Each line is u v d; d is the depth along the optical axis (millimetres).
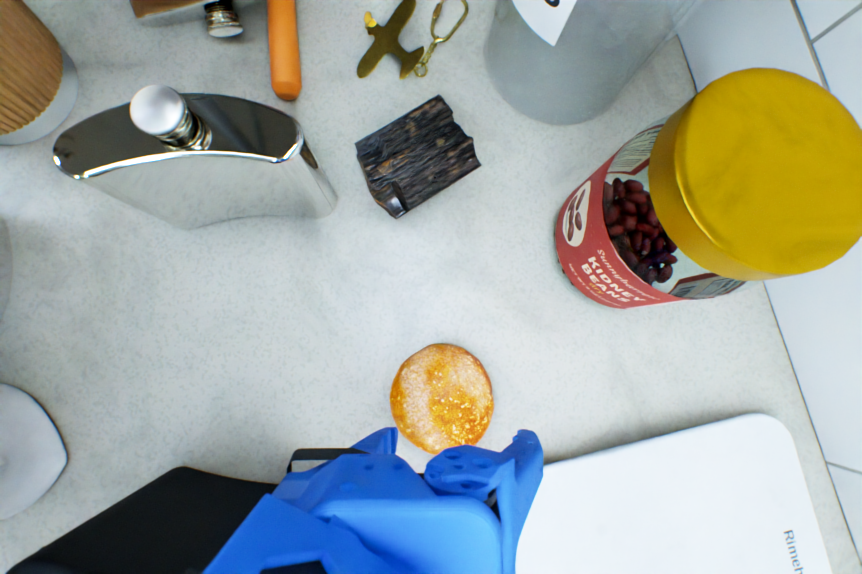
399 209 244
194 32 268
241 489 222
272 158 176
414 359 241
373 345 252
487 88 278
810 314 248
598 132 280
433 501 103
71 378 237
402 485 110
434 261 261
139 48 265
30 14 225
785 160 146
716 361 266
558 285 265
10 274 241
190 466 236
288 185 203
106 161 170
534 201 271
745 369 267
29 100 228
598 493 233
